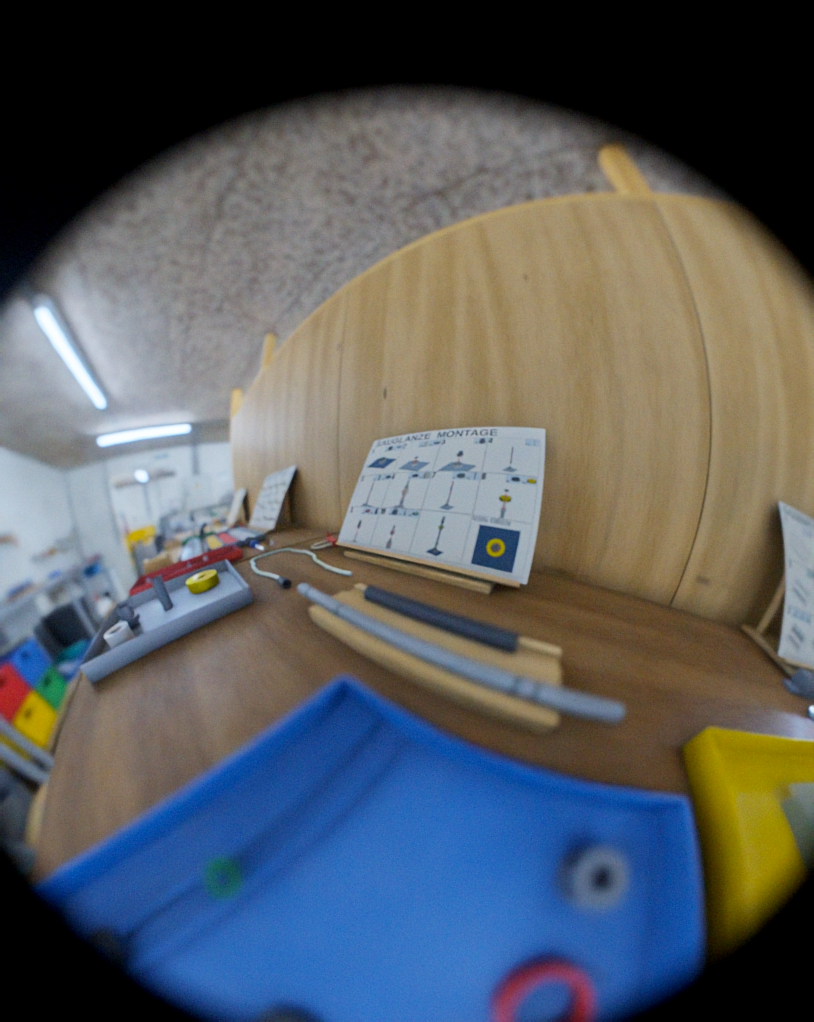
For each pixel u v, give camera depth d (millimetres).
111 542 1052
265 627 204
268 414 774
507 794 66
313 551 485
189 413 1064
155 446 1244
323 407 552
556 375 222
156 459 1400
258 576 339
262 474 988
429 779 80
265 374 692
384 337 343
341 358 436
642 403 152
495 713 118
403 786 76
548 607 254
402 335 321
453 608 258
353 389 465
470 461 340
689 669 97
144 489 2200
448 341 285
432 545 356
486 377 294
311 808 57
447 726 117
